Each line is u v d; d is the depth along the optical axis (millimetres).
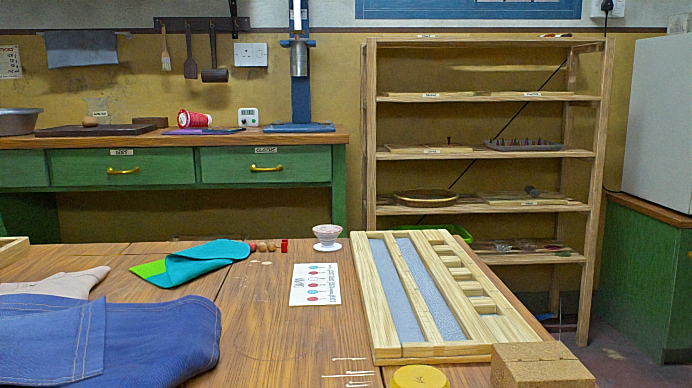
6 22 1975
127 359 373
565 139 2150
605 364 1926
